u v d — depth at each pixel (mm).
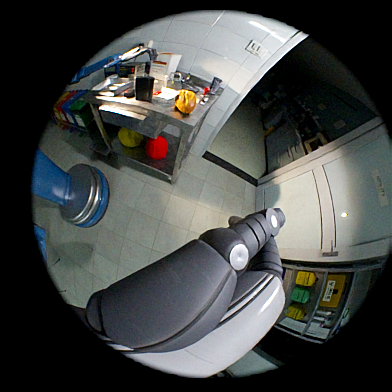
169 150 962
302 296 615
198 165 1294
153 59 198
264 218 71
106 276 500
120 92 247
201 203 1186
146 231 858
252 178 1671
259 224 65
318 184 737
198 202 1173
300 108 1869
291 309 624
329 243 498
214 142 1521
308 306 540
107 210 712
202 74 447
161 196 1012
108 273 526
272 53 197
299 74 1776
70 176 356
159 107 333
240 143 1801
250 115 2485
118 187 817
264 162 1986
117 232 715
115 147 704
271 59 240
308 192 840
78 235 451
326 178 664
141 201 906
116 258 632
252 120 2411
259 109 3148
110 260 591
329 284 412
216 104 672
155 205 963
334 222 517
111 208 739
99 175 616
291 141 1410
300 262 1074
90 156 670
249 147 1893
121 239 718
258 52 222
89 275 379
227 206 1323
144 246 809
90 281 354
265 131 2556
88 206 458
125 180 868
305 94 1644
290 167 1159
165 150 836
